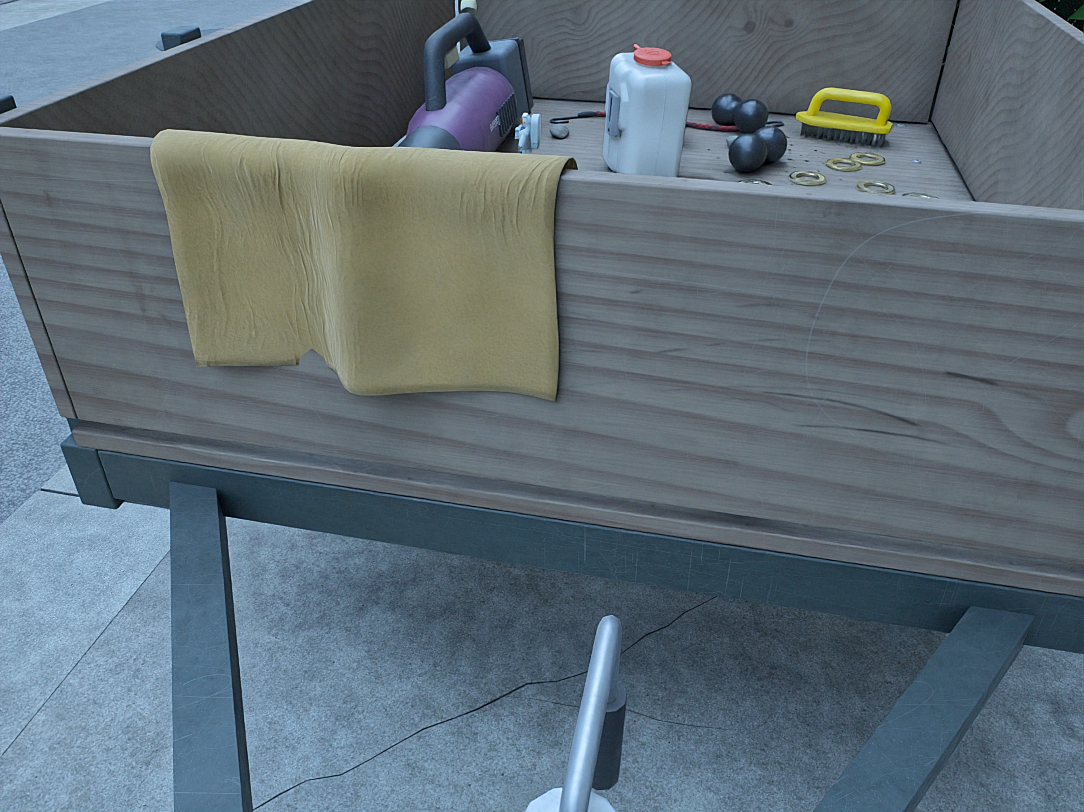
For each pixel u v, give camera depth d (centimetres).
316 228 60.9
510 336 62.8
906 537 65.3
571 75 168.7
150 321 69.8
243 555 128.9
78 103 73.4
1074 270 51.9
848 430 61.3
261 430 73.7
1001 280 53.2
